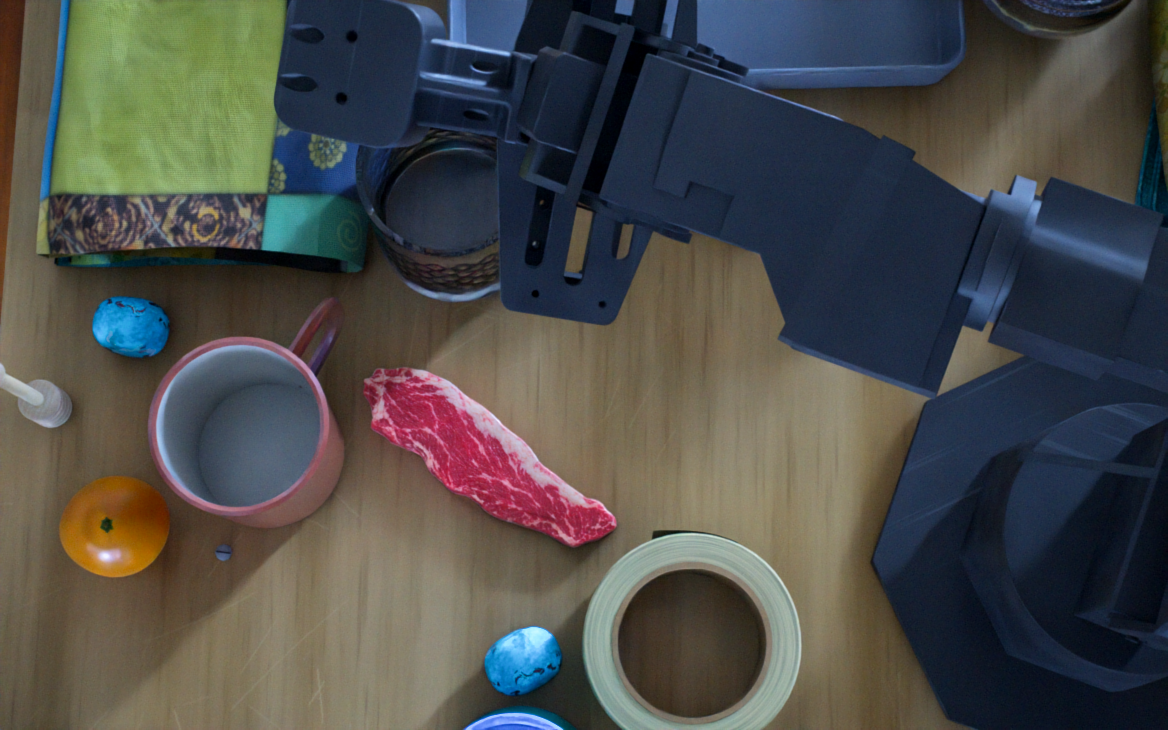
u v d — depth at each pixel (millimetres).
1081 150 994
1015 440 958
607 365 972
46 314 974
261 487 954
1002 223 538
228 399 962
